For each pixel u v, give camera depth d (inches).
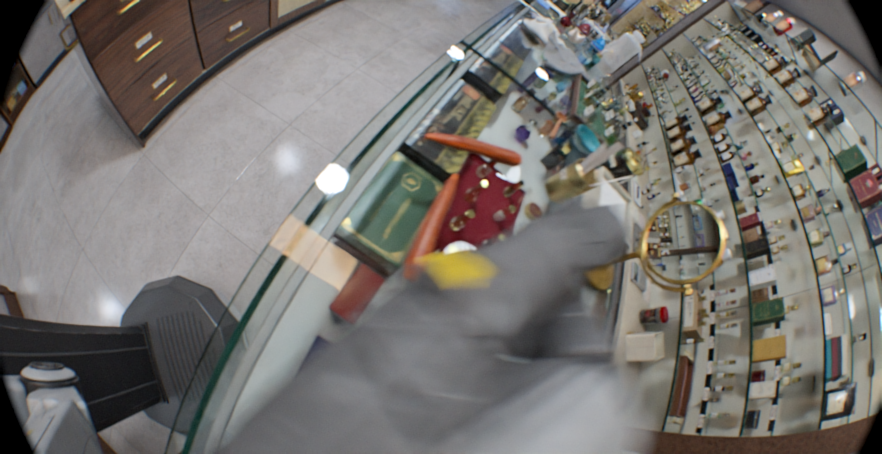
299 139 45.97
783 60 19.06
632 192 56.10
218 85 40.10
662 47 67.18
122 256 25.00
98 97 22.47
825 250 13.58
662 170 61.20
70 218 17.82
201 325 23.75
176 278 24.85
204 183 35.82
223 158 38.37
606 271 18.58
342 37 57.25
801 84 18.23
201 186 35.45
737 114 39.53
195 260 32.52
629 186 57.45
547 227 2.48
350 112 52.30
